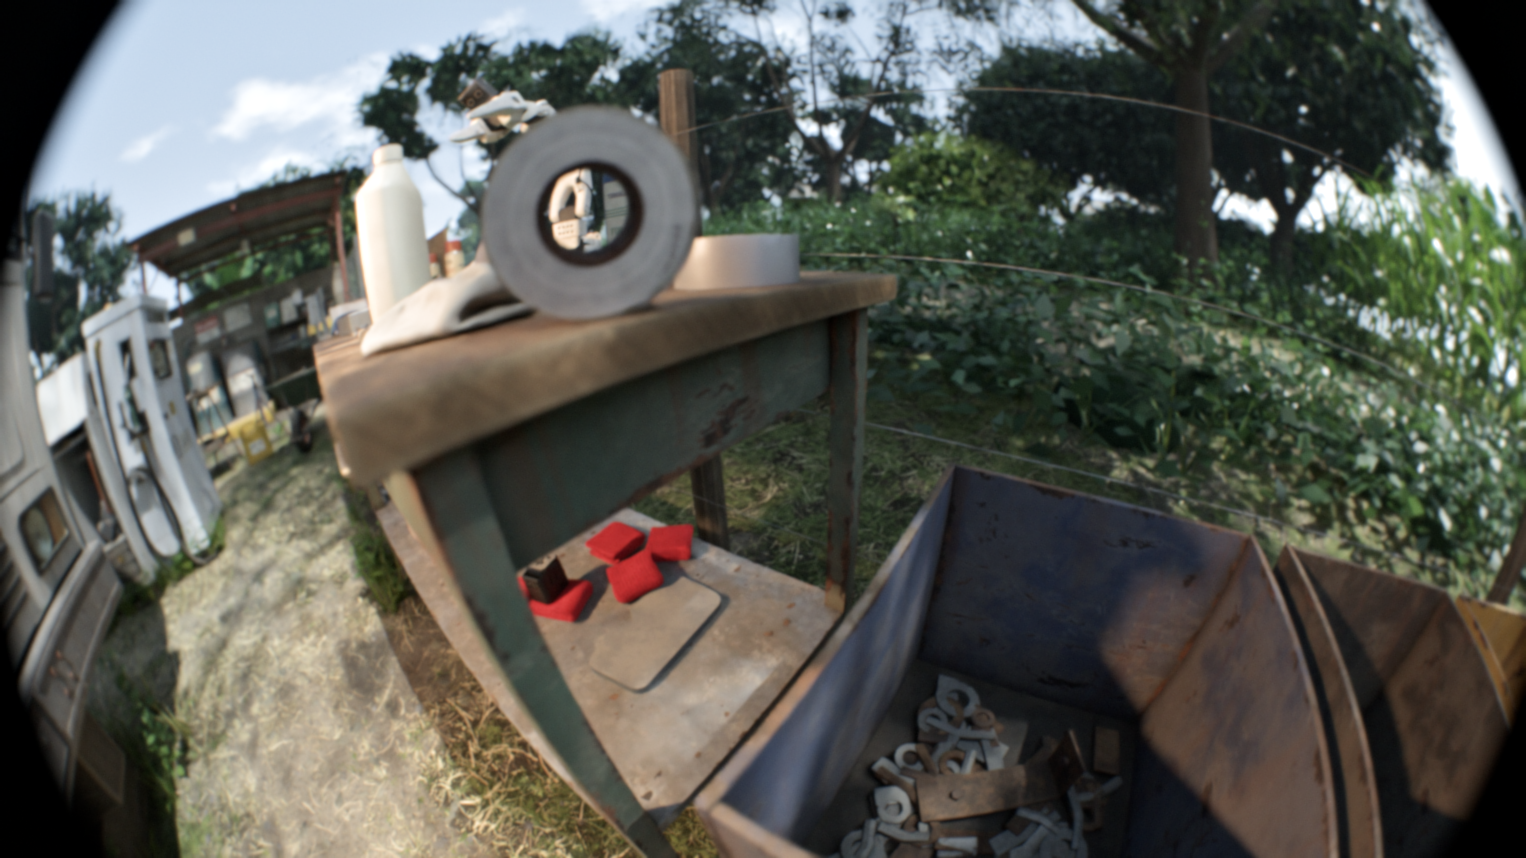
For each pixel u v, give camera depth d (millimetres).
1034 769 499
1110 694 561
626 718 583
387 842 453
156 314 763
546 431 289
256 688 638
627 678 636
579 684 635
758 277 400
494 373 186
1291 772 136
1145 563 479
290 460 2254
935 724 616
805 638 733
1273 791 145
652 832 416
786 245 406
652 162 224
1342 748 107
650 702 613
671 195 240
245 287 3962
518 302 354
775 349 502
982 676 704
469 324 285
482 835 546
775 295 361
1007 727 608
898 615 507
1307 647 229
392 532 1006
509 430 265
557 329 244
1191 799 269
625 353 250
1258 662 268
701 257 393
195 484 1121
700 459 435
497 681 619
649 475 382
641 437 366
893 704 689
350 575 1206
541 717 271
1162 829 288
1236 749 237
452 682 885
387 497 1427
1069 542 541
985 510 603
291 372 4248
